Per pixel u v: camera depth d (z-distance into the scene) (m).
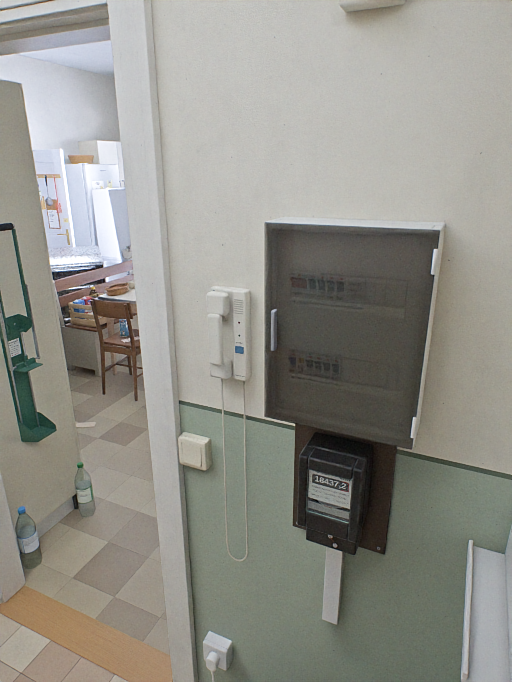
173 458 1.255
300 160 0.892
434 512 1.009
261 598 1.322
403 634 1.150
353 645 1.231
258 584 1.309
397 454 1.002
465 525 0.988
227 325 1.053
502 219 0.783
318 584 1.215
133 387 4.148
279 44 0.842
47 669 1.824
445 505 0.993
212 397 1.166
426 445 0.968
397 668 1.192
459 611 1.061
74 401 3.909
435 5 0.730
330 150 0.863
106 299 4.091
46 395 2.356
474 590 0.869
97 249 5.158
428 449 0.969
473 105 0.750
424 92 0.772
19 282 2.123
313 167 0.886
